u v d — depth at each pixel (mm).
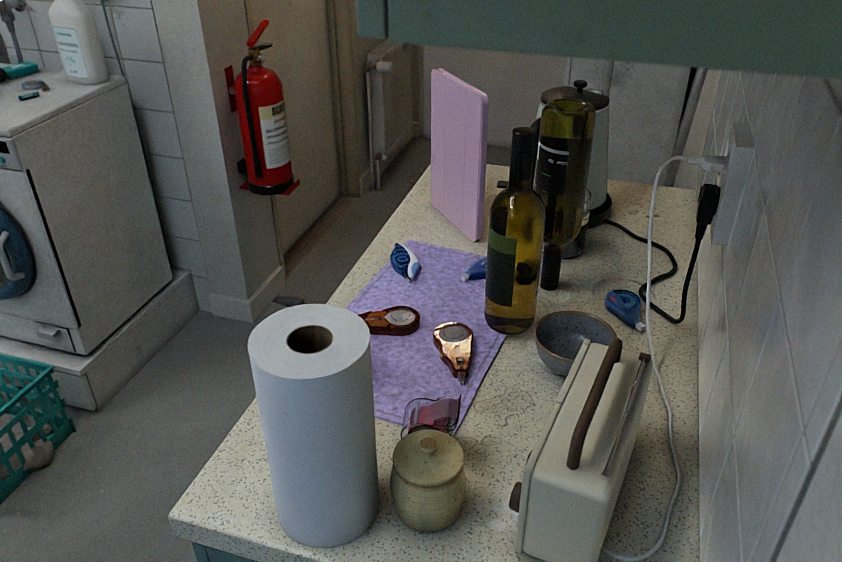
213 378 2304
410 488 707
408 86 3508
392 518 760
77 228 1976
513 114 3746
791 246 558
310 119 2945
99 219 2053
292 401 618
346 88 3094
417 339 1011
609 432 692
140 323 2298
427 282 1134
